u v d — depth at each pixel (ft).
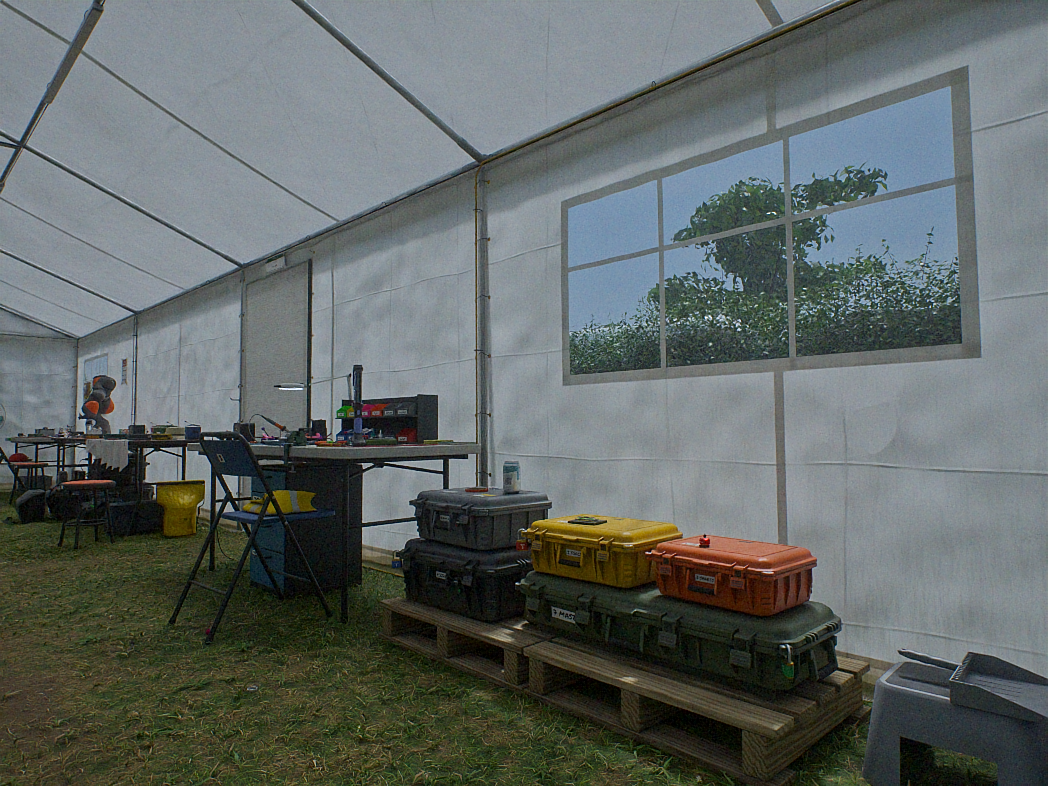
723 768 5.134
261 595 10.839
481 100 9.990
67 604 10.360
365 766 5.318
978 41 6.108
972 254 6.094
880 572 6.552
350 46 9.375
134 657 7.915
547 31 8.468
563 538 6.858
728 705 5.296
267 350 16.811
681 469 8.191
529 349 10.151
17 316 30.663
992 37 6.032
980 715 4.616
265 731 5.947
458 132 10.836
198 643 8.418
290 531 9.154
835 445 6.902
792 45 7.355
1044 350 5.695
